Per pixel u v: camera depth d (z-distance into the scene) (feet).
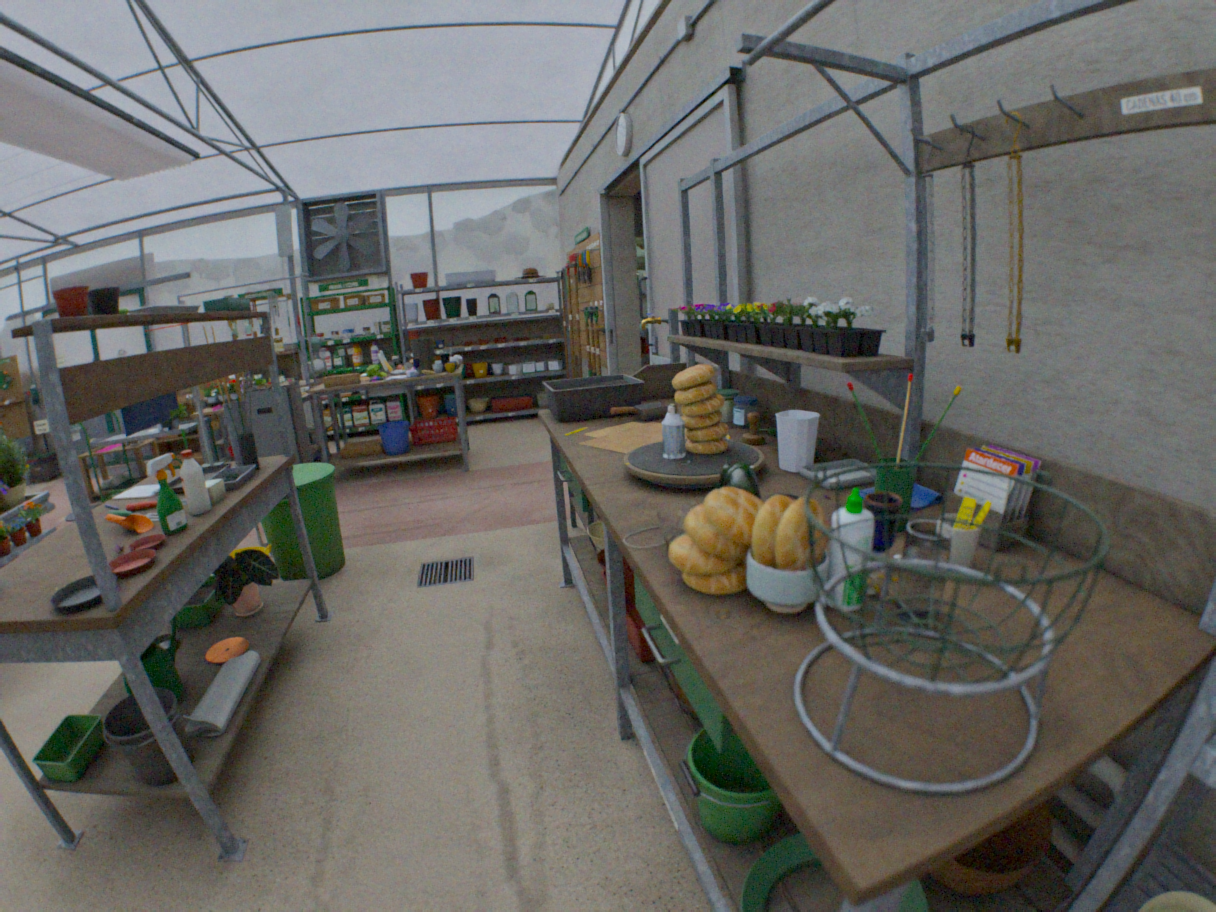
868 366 3.556
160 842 3.526
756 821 3.058
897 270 4.462
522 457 16.116
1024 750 1.416
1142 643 1.776
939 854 1.178
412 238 20.333
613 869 3.767
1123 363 2.564
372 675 6.348
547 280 20.251
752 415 5.356
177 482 5.843
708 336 6.073
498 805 4.446
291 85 11.724
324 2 9.045
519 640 7.106
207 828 3.815
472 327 21.541
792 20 2.384
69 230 15.049
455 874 3.709
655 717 4.517
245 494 5.373
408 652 6.852
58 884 2.669
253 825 3.956
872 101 4.249
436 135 16.233
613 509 3.933
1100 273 2.609
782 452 4.529
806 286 5.921
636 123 10.695
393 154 16.961
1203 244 1.905
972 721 1.625
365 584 8.746
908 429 3.818
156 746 3.411
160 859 3.348
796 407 5.578
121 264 17.251
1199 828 1.841
